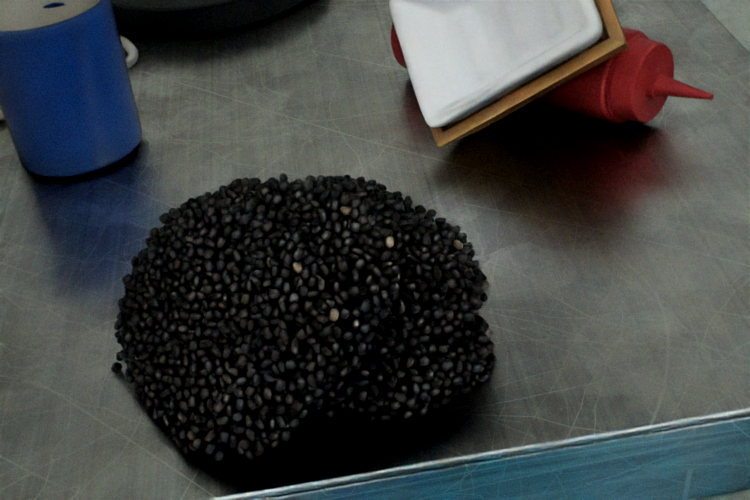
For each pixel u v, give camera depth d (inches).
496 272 22.38
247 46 32.79
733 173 24.22
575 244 22.82
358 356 19.20
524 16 25.64
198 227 20.08
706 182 24.07
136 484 18.80
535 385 19.57
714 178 24.15
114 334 21.32
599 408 18.92
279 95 29.94
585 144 25.96
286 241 18.72
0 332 22.78
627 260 22.17
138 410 20.32
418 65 26.15
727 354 19.61
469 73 26.45
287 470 18.64
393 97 29.04
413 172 25.89
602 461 18.73
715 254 21.98
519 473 18.68
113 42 26.90
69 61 26.04
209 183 26.62
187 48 33.20
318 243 18.84
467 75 26.47
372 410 18.66
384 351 18.75
